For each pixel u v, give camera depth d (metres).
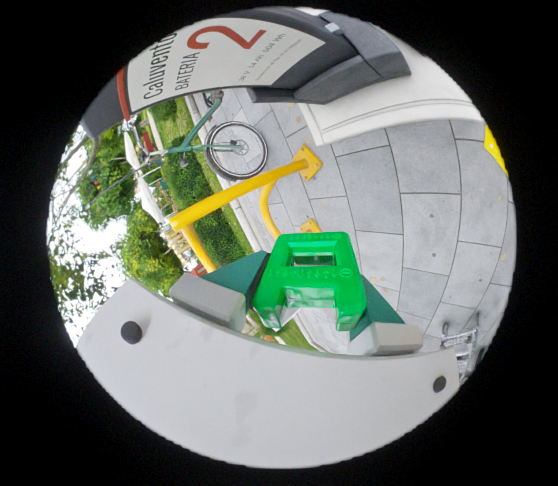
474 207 0.403
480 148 0.217
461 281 0.595
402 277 1.038
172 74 0.051
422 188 0.644
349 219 1.195
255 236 2.910
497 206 0.240
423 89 0.085
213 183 2.769
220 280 0.055
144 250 13.094
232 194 0.827
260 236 2.754
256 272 0.063
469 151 0.297
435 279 0.788
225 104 1.418
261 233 2.655
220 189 2.676
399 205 0.817
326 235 0.081
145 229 13.956
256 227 2.676
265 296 0.054
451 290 0.683
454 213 0.534
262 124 1.260
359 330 0.052
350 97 0.179
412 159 0.607
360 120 0.197
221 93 0.989
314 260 0.083
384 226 0.980
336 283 0.053
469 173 0.358
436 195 0.591
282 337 9.302
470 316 0.523
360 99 0.170
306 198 1.433
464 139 0.288
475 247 0.458
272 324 0.055
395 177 0.747
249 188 0.887
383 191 0.858
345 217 1.215
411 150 0.583
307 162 1.138
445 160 0.452
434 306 0.851
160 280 15.174
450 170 0.454
